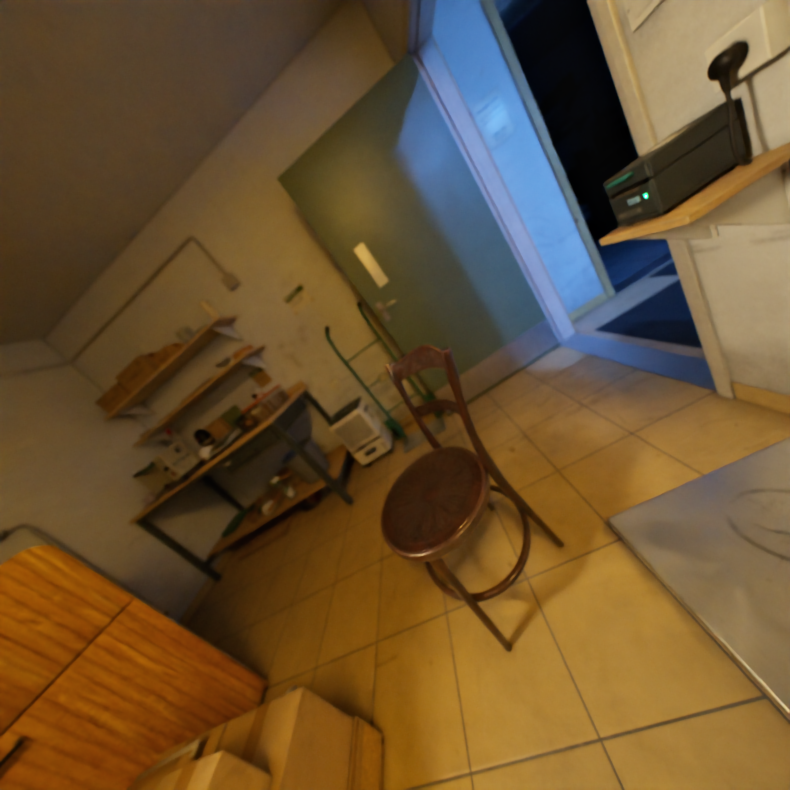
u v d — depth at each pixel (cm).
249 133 170.4
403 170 153.9
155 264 198.5
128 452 224.9
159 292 205.5
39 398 197.5
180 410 216.5
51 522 168.9
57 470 184.1
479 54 155.8
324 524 190.5
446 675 78.5
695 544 61.0
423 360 84.8
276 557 194.6
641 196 59.2
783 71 45.7
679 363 116.0
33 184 128.8
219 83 143.7
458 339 186.7
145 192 169.1
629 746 52.1
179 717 89.3
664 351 126.6
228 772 49.9
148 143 146.2
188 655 96.1
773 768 43.0
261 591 171.4
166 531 215.9
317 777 58.3
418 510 79.3
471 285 175.1
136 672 86.3
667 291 163.2
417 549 66.8
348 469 242.8
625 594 69.2
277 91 163.1
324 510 207.6
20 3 86.5
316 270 198.1
